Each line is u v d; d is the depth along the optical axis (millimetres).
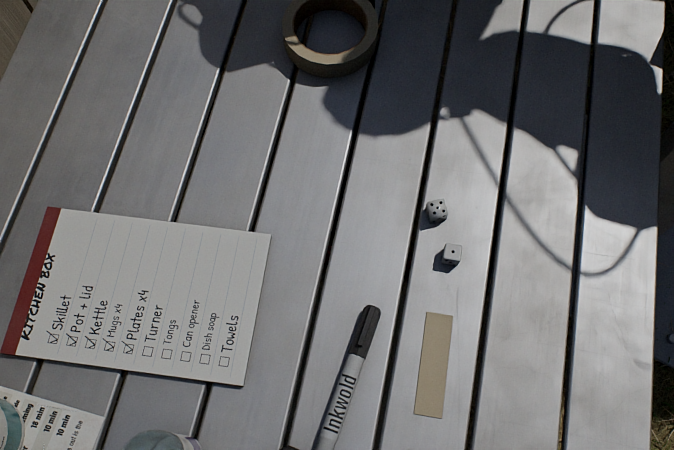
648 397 544
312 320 1253
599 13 688
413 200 611
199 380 550
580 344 560
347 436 534
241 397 546
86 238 593
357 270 586
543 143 632
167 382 551
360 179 619
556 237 596
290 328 567
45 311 568
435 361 555
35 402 545
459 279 582
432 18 687
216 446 532
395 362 556
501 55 669
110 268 582
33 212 609
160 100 653
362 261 589
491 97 651
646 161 624
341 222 603
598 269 585
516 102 649
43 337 560
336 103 650
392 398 545
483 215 605
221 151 631
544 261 588
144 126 642
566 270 585
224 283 576
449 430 535
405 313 571
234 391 548
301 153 630
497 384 548
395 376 552
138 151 632
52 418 540
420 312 572
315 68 649
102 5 701
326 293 579
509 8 691
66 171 625
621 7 690
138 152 632
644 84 655
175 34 682
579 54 669
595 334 563
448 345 560
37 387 551
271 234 599
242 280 577
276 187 617
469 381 550
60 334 561
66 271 582
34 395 548
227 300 571
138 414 542
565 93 652
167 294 573
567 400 545
